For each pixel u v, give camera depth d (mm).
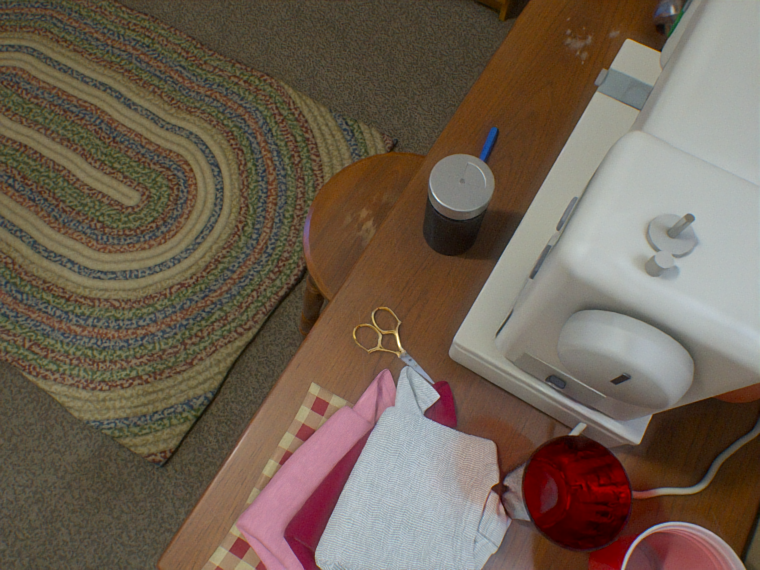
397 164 999
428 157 668
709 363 311
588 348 312
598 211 311
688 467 551
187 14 1704
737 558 415
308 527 505
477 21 1688
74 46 1653
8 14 1697
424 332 597
